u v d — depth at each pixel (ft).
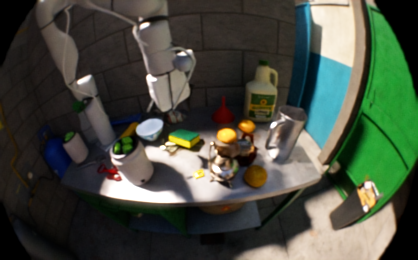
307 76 5.384
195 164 1.473
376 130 1.510
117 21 1.372
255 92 1.753
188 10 1.454
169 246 2.729
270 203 3.569
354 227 1.645
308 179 1.140
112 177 1.300
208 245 2.766
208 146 1.690
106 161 1.530
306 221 2.763
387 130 1.016
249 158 1.329
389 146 0.938
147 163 1.242
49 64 1.342
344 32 1.938
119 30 1.496
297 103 5.888
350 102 2.585
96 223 2.908
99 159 1.500
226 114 2.062
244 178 1.283
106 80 2.024
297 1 3.507
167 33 0.705
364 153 2.047
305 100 5.978
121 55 1.791
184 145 1.610
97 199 1.444
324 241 1.960
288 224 2.877
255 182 1.146
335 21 2.064
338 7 1.377
